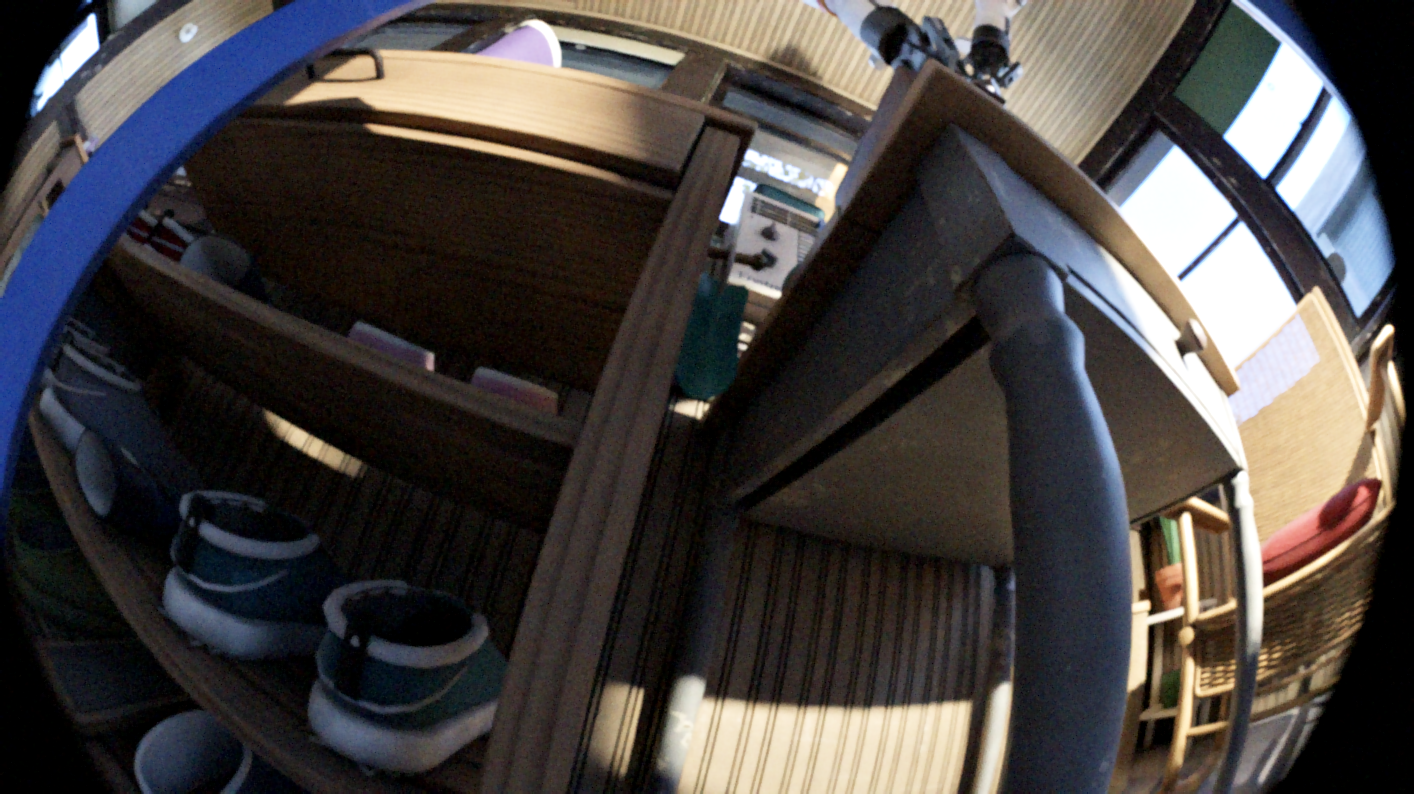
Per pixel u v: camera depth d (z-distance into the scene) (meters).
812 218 0.876
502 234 0.364
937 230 0.224
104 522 0.098
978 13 0.491
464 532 0.524
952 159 0.218
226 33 0.898
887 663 0.566
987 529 0.488
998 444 0.312
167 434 0.255
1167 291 0.247
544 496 0.301
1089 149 1.430
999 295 0.165
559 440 0.200
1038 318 0.142
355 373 0.194
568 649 0.151
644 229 0.334
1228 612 0.222
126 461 0.132
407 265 0.425
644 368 0.224
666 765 0.384
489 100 0.300
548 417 0.203
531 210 0.336
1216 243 0.742
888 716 0.518
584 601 0.163
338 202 0.351
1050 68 1.223
